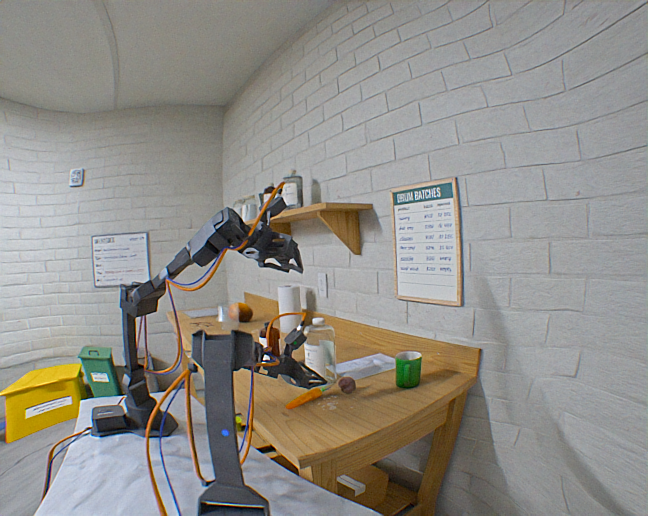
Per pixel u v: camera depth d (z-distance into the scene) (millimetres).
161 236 2699
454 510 903
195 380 2826
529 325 776
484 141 880
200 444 705
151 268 2646
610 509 583
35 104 1908
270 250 708
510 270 843
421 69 1034
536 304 758
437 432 955
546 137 666
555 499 647
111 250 2420
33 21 1296
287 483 560
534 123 693
